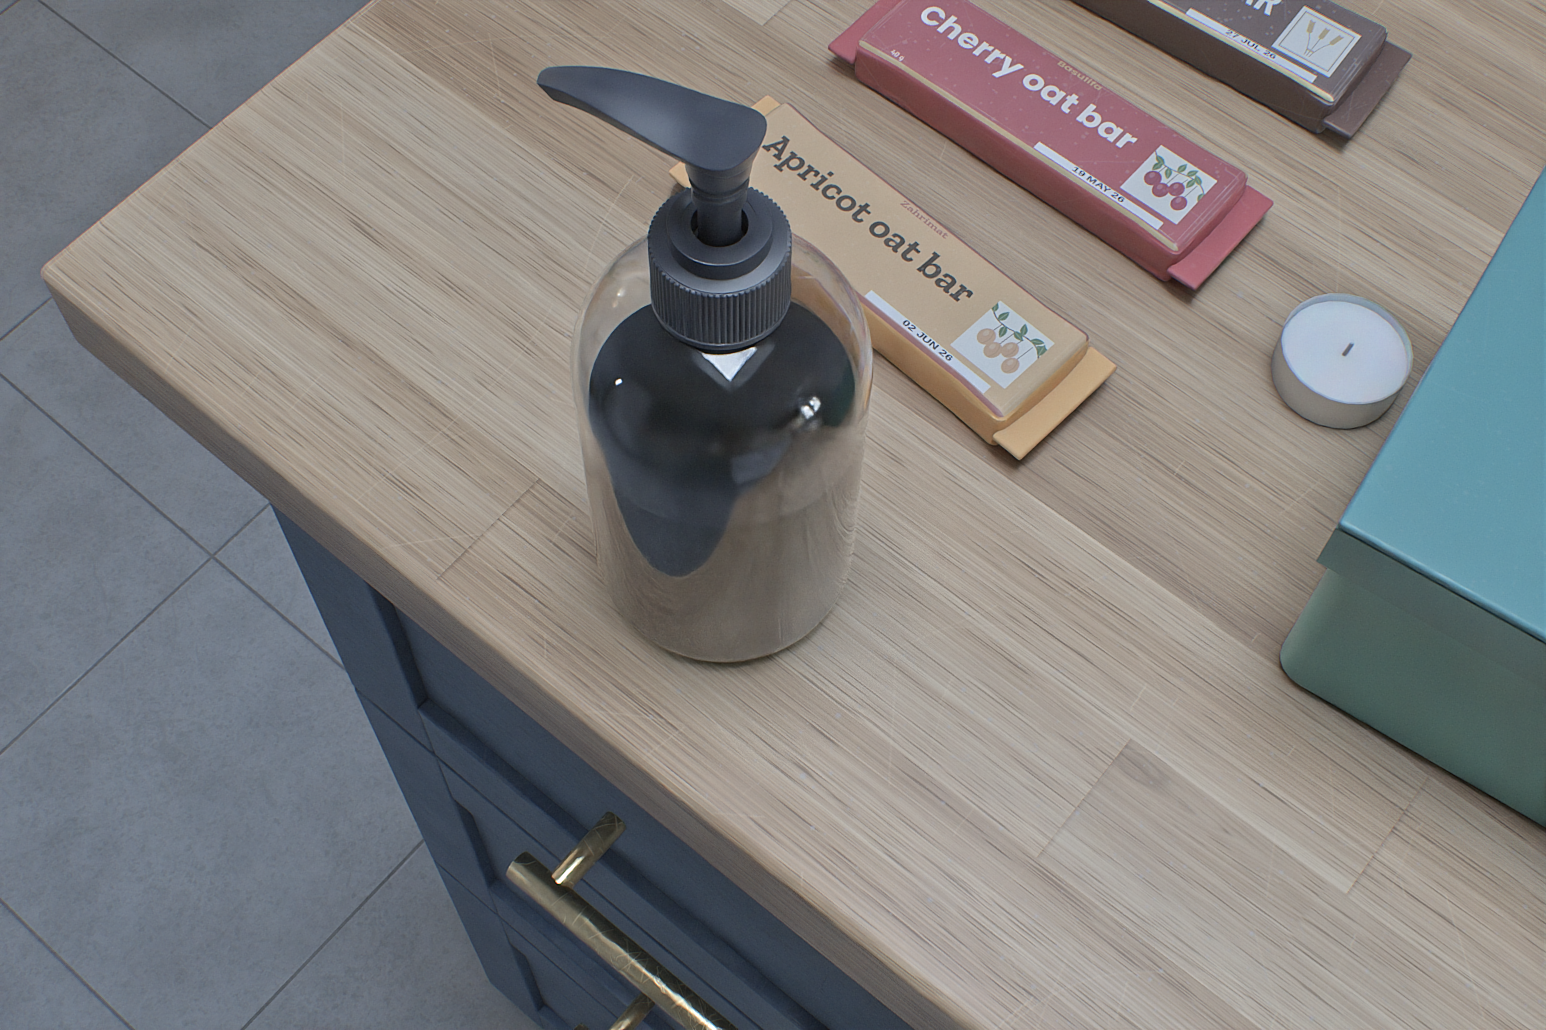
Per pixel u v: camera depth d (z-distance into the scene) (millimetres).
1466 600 423
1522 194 586
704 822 490
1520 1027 463
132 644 1497
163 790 1440
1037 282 567
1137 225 557
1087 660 509
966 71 582
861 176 562
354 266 566
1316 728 500
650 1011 941
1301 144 594
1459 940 473
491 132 591
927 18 592
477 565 519
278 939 1387
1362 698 489
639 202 579
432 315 558
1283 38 591
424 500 529
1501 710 455
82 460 1575
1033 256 571
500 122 593
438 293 562
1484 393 446
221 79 1772
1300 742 498
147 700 1474
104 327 557
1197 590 519
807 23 614
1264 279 569
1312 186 586
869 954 474
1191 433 543
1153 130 572
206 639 1500
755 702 502
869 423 543
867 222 554
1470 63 611
